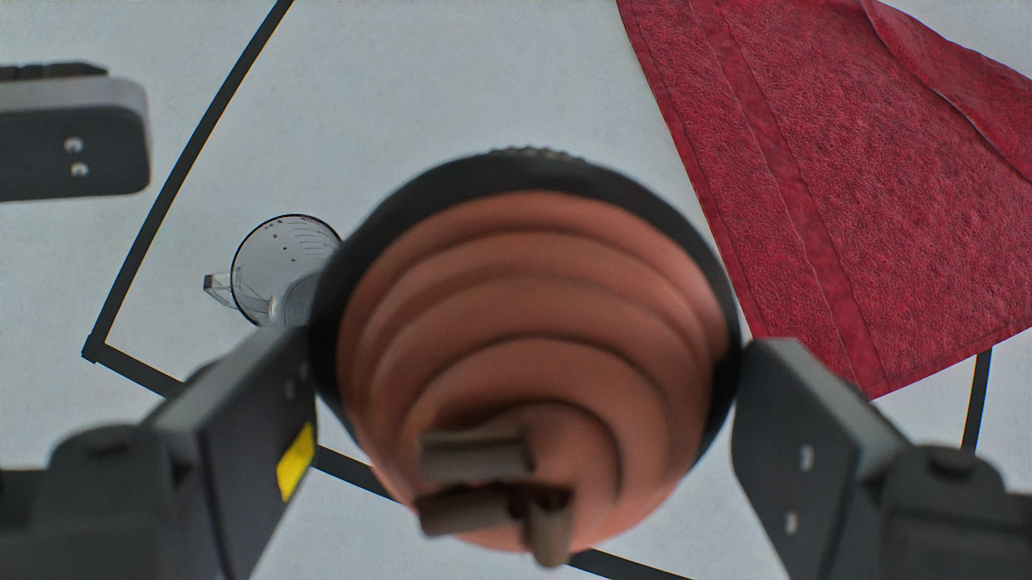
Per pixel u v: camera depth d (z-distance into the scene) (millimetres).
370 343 86
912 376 430
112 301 440
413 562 394
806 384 79
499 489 78
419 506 80
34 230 457
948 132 494
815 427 72
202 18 519
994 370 436
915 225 466
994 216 471
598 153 481
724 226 461
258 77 499
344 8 521
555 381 75
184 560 59
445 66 503
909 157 485
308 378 99
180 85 497
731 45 511
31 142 79
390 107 491
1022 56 534
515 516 80
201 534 64
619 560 396
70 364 425
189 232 458
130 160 90
